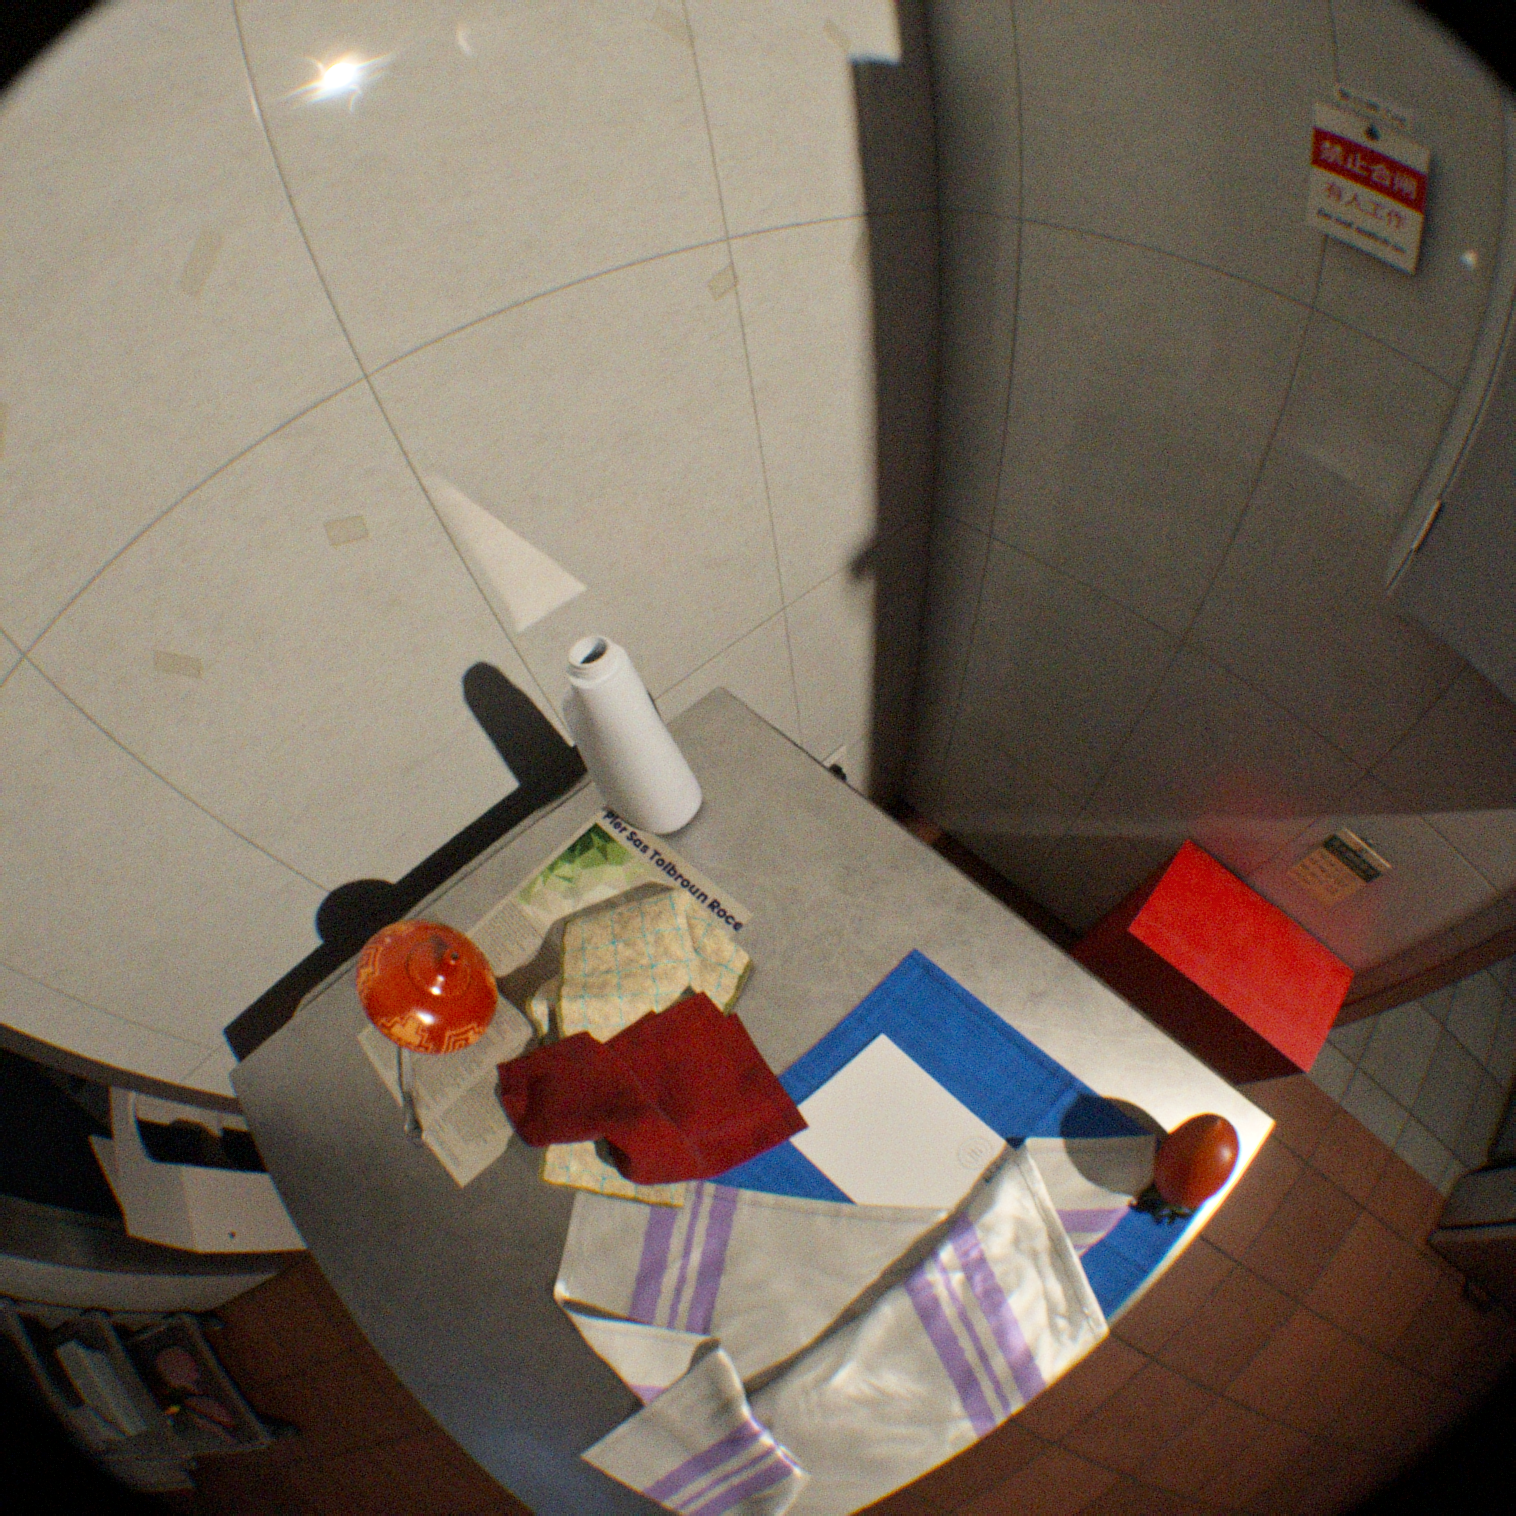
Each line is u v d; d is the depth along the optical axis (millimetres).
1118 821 958
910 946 402
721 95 281
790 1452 185
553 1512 137
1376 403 292
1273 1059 629
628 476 487
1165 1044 327
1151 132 262
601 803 501
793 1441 191
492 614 479
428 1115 354
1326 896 626
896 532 820
